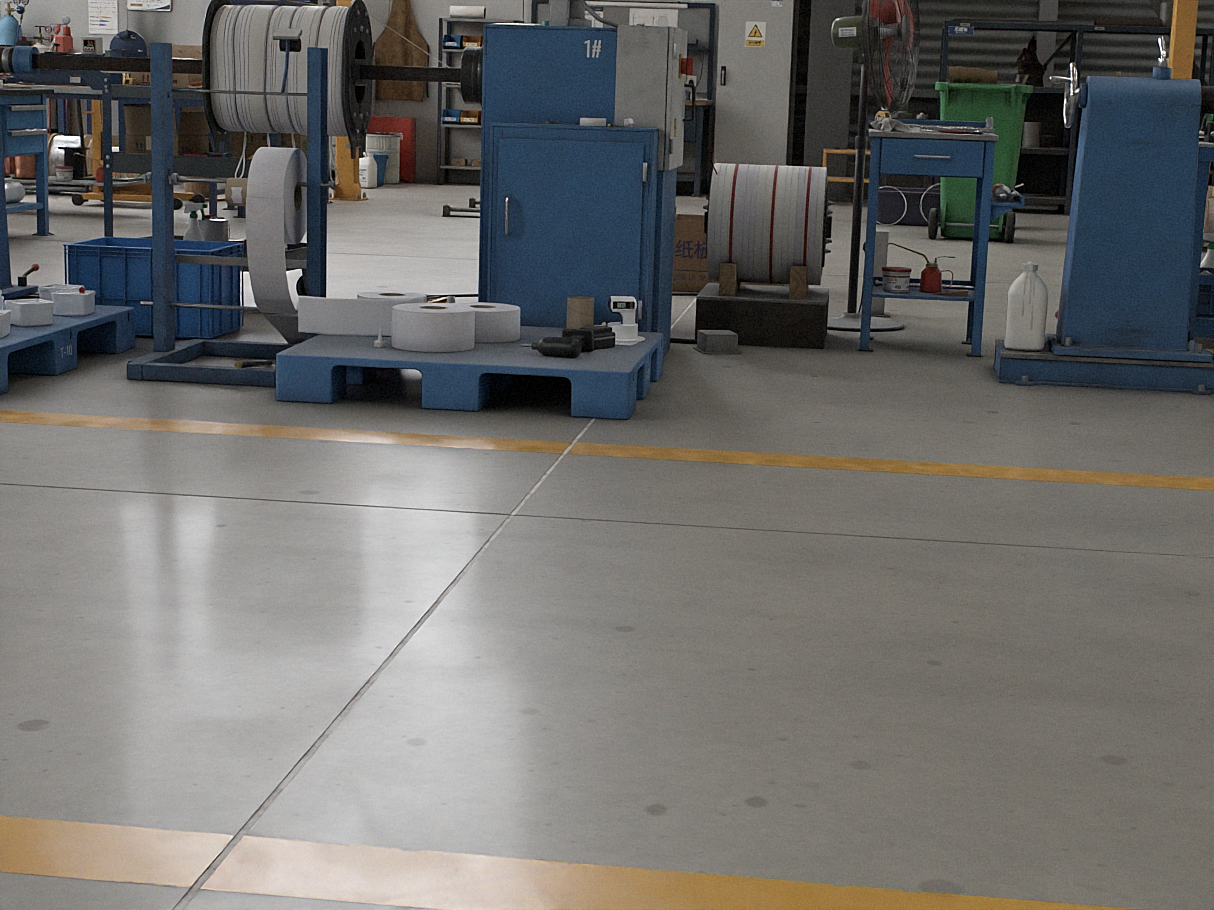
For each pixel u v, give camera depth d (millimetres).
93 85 7818
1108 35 16871
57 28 15811
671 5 16780
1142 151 6492
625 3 16828
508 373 5656
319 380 5733
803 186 7282
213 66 6782
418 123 17562
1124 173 6509
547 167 6470
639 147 6419
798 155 17384
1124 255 6547
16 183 10850
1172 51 13809
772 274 7380
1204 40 15933
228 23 6777
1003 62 17002
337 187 14763
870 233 7191
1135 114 6478
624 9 17104
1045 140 16040
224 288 7096
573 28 6535
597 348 6041
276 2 13090
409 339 5870
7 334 5921
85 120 17959
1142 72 16892
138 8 17696
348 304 6156
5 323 5883
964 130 7411
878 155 7137
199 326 6948
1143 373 6541
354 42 6781
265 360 6325
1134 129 6485
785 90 16657
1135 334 6578
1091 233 6550
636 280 6500
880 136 7112
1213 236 7714
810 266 7317
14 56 6978
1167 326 6561
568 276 6527
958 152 7086
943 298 7203
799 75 17272
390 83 17471
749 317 7306
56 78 12552
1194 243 6922
